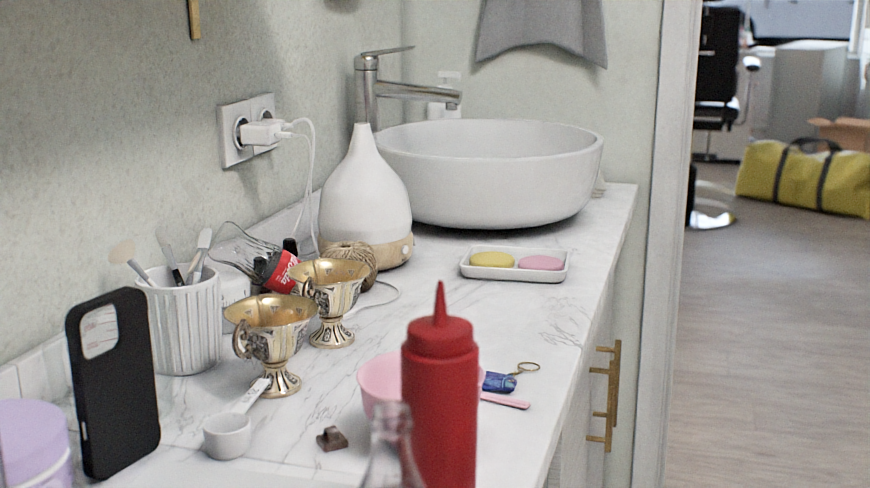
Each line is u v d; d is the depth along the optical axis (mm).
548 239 1448
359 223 1251
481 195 1381
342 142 1615
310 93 1467
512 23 1802
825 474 2468
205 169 1172
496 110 1878
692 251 4422
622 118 1813
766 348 3289
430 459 626
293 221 1405
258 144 1208
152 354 792
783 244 4533
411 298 1189
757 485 2416
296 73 1411
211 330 967
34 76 860
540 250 1334
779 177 5228
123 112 997
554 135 1677
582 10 1754
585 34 1764
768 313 3624
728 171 6173
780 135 6821
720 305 3711
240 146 1236
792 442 2635
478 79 1870
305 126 1459
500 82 1860
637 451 1993
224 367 983
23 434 697
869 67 6876
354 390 929
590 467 1697
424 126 1698
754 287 3920
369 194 1249
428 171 1390
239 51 1233
